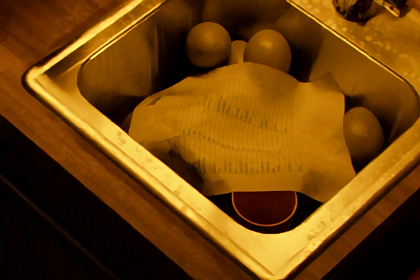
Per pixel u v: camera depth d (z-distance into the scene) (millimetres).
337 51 1404
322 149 1405
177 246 1223
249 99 1426
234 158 1356
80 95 1332
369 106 1416
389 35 1387
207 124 1393
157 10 1410
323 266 1211
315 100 1456
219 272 1206
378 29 1392
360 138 1380
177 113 1395
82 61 1360
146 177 1267
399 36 1386
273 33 1440
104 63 1391
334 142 1398
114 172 1275
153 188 1259
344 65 1408
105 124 1309
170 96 1465
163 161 1374
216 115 1410
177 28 1465
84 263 1457
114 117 1476
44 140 1299
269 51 1427
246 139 1410
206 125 1390
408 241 1412
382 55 1370
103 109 1447
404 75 1353
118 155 1283
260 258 1213
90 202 1278
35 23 1396
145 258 1309
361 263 1307
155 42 1446
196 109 1403
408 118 1362
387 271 1430
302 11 1411
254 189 1323
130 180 1269
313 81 1464
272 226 1299
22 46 1375
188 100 1433
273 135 1424
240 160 1354
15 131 1314
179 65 1520
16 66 1358
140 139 1392
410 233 1393
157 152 1375
